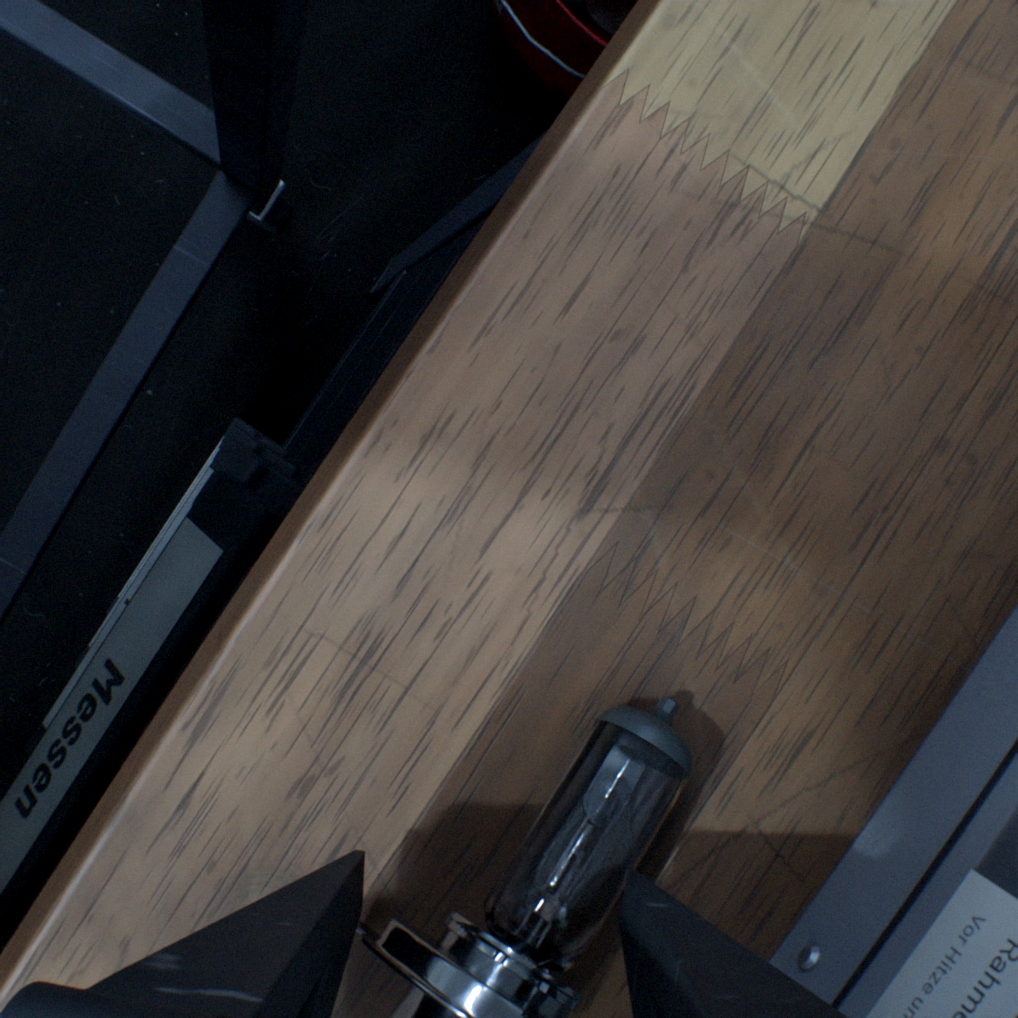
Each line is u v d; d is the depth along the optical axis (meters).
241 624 0.174
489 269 0.175
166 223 0.955
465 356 0.176
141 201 0.949
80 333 0.951
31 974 0.172
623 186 0.178
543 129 1.014
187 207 0.957
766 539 0.190
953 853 0.172
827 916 0.187
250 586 0.185
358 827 0.181
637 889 0.162
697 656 0.190
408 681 0.180
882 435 0.193
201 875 0.176
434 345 0.175
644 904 0.157
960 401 0.195
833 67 0.183
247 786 0.176
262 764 0.177
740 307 0.185
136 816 0.173
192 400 0.977
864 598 0.196
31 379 0.946
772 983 0.133
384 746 0.180
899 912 0.174
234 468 0.433
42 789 0.268
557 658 0.185
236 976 0.125
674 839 0.193
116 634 0.276
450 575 0.179
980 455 0.197
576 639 0.185
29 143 0.924
